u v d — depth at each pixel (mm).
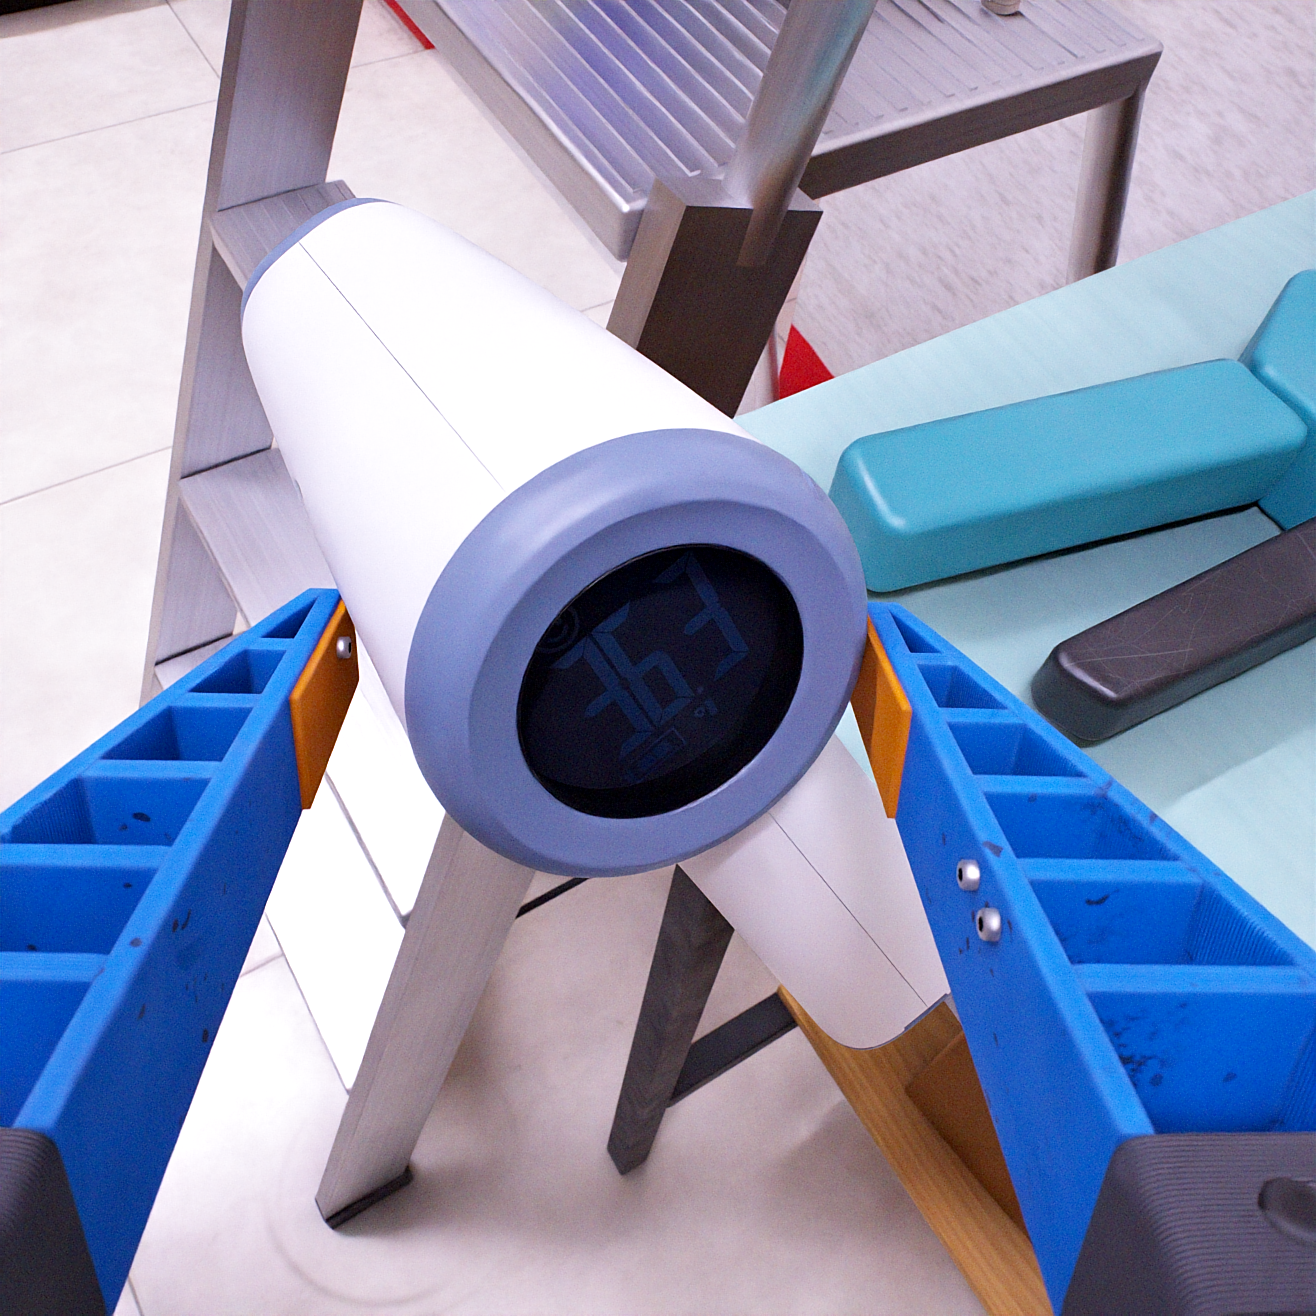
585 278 1545
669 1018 621
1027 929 93
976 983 104
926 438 291
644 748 146
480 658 119
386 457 130
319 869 865
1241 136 746
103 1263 80
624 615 135
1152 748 285
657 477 119
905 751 129
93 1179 78
